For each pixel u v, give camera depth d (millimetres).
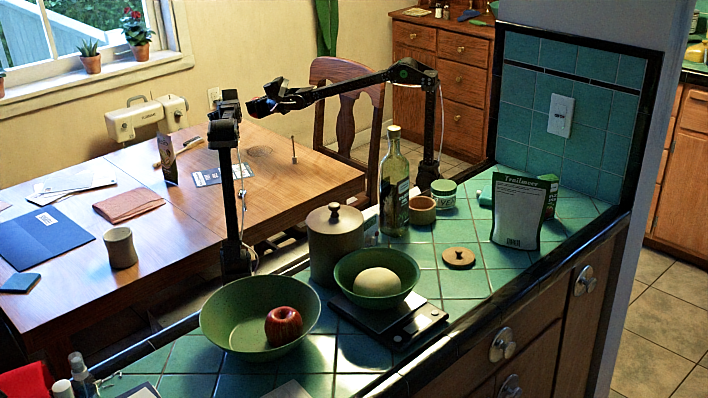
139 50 3013
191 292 2006
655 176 1745
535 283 1451
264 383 1215
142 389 1103
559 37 1673
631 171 1661
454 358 1296
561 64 1700
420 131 4171
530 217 1515
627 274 1866
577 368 1900
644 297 2828
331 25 3704
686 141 2760
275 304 1372
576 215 1698
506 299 1397
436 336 1311
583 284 1676
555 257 1525
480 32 3531
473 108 3780
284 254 2170
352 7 3852
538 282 1457
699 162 2752
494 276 1479
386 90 4311
